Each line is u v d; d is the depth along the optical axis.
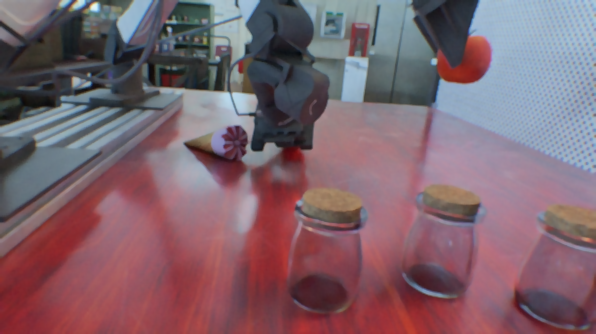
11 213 0.324
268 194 0.525
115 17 4.372
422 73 1.955
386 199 0.541
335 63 6.968
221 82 4.313
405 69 2.207
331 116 1.118
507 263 0.400
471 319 0.311
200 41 6.411
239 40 8.980
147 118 0.747
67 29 3.092
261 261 0.367
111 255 0.358
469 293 0.345
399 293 0.336
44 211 0.403
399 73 2.306
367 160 0.718
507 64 1.035
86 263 0.343
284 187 0.554
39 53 2.250
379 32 2.803
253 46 0.547
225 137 0.635
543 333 0.303
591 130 0.764
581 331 0.309
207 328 0.279
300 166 0.653
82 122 0.673
